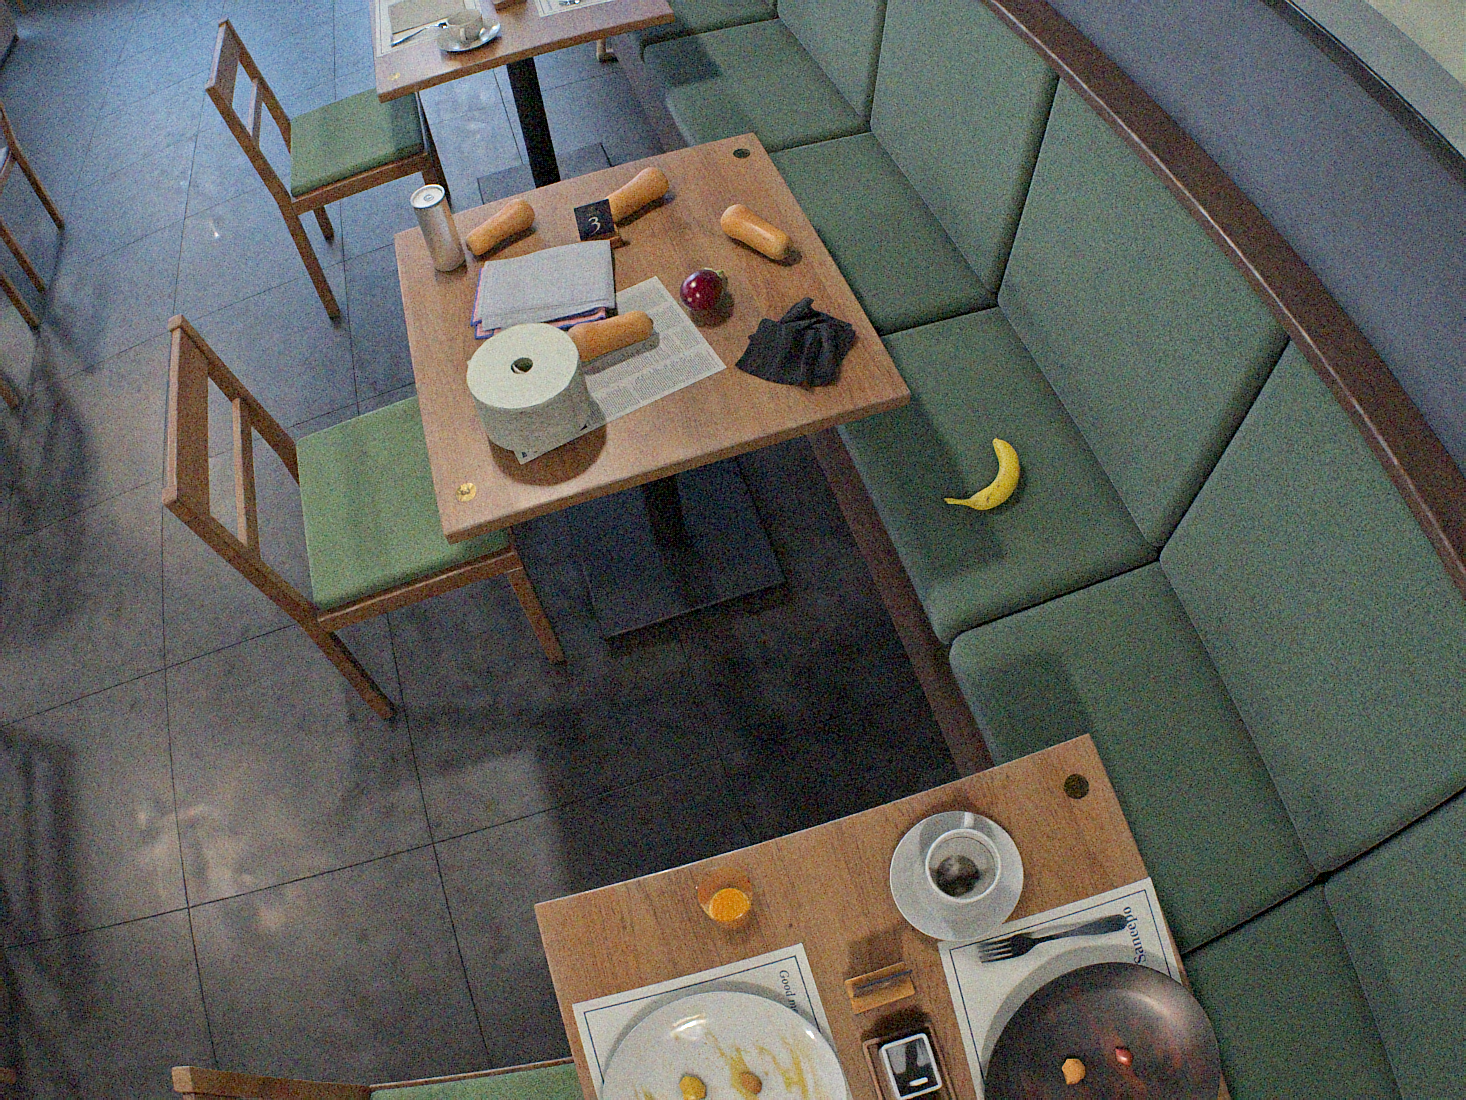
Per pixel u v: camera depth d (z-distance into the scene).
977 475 1.751
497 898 1.887
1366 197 1.018
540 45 2.072
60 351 2.801
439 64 2.068
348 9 3.754
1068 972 1.024
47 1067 1.683
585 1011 1.081
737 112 2.324
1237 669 1.463
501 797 1.991
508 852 1.933
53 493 2.492
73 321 2.869
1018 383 1.848
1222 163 1.284
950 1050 1.032
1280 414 1.233
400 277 1.694
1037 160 1.636
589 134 3.044
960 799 1.181
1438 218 0.906
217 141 3.308
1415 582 1.045
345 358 2.625
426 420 1.522
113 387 2.677
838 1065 1.010
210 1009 1.773
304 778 2.030
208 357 1.620
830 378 1.496
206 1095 0.953
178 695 2.144
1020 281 1.817
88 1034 1.731
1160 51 1.307
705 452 1.455
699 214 1.713
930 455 1.778
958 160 1.894
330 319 2.710
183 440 1.433
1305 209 1.145
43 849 1.955
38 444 2.598
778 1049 1.037
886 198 2.122
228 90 2.075
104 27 4.211
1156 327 1.458
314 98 3.367
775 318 1.575
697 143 2.286
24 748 2.090
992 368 1.869
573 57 3.309
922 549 1.687
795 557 2.223
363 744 2.063
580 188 1.775
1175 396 1.461
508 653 2.151
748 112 2.321
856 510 2.038
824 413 1.475
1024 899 1.113
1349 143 1.007
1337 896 1.281
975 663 1.580
